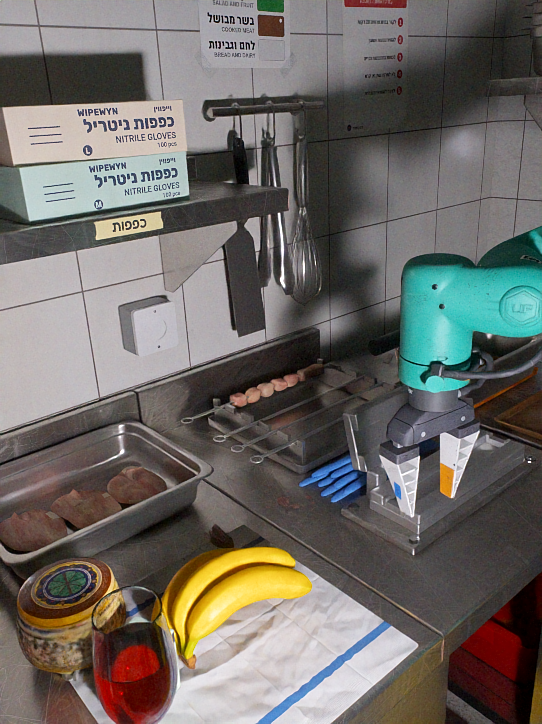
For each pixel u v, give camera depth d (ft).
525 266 2.023
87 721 2.232
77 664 2.321
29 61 3.177
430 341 2.180
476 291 2.063
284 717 2.203
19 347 3.501
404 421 2.326
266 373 4.620
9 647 2.557
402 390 3.346
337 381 4.607
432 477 3.352
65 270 3.559
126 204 2.863
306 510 3.294
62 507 3.350
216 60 3.816
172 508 3.238
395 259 5.397
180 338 4.175
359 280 5.169
